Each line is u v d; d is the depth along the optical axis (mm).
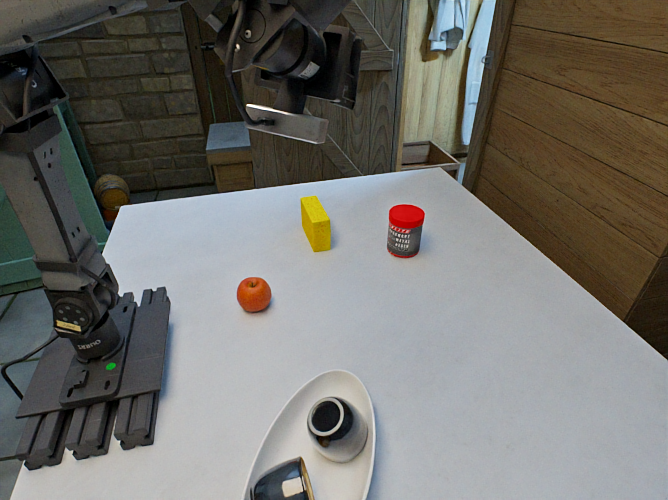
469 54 2779
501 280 793
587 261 958
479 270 821
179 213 1038
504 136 1218
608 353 635
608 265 897
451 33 2589
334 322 704
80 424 503
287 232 953
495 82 1204
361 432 479
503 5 1103
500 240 912
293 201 1083
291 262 853
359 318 712
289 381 603
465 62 2806
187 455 510
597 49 849
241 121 2926
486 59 1219
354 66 461
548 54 993
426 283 789
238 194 1123
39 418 510
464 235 931
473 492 467
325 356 642
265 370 620
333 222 988
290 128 419
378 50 1842
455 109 2996
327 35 413
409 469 491
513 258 853
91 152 2709
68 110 2439
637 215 809
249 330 691
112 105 2584
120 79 2505
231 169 2435
